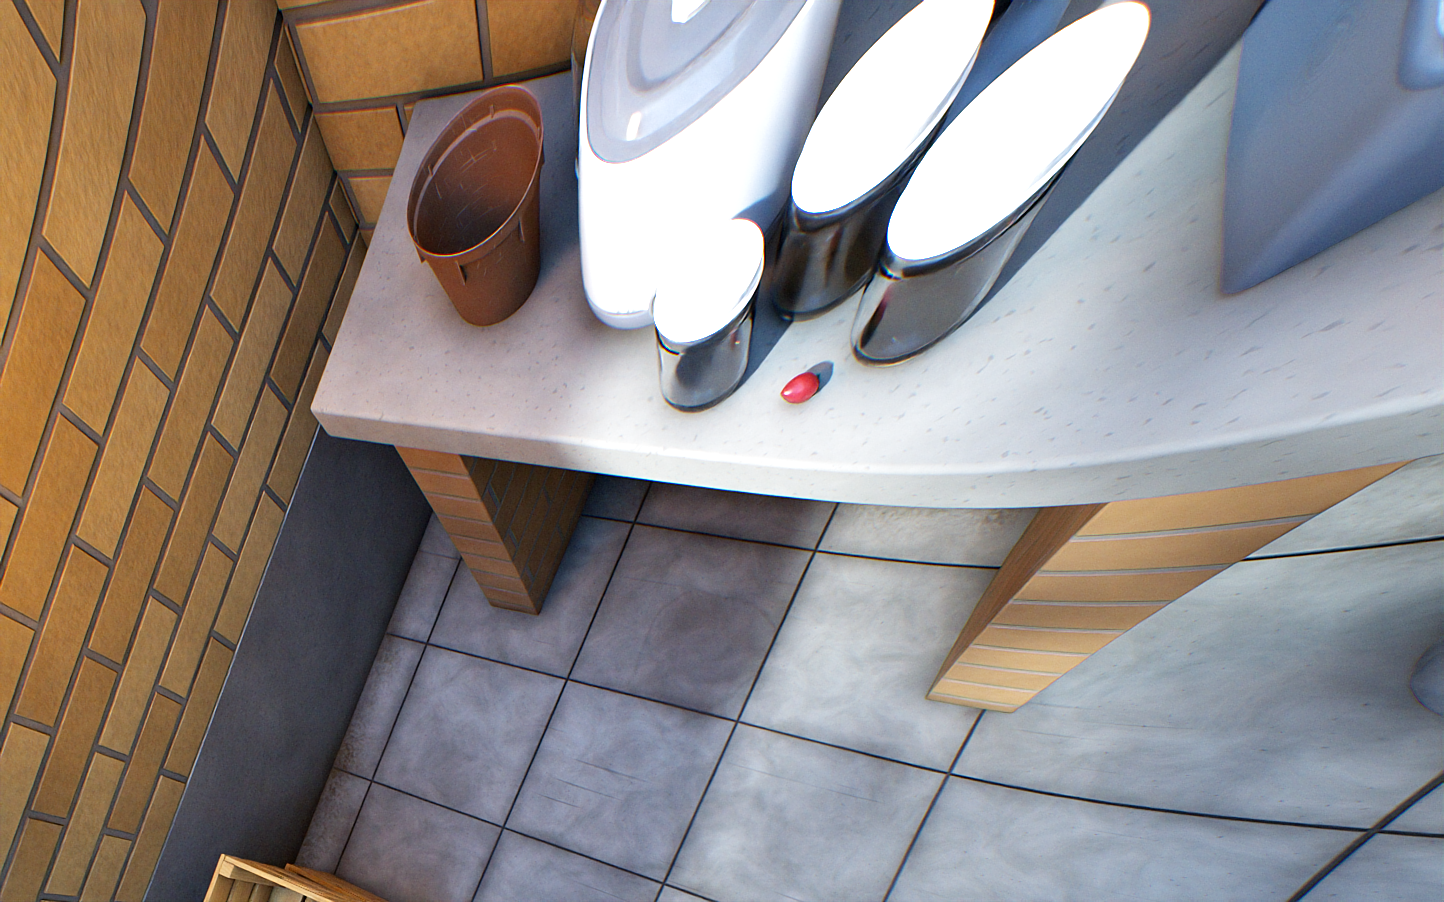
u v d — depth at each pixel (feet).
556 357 2.891
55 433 3.007
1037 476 2.319
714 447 2.628
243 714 4.572
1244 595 3.830
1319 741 3.717
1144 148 2.334
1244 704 3.782
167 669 3.940
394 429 3.230
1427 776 3.647
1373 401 2.134
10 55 2.561
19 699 3.312
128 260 3.005
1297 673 3.757
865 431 2.452
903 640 4.234
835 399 2.495
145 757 4.043
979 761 4.055
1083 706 3.934
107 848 4.060
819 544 4.453
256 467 3.941
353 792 5.571
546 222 2.956
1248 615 3.818
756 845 4.443
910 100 2.162
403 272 3.201
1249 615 3.817
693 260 2.317
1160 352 2.248
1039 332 2.334
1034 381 2.319
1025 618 3.205
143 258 3.050
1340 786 3.689
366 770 5.541
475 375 3.025
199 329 3.372
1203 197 2.281
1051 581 2.958
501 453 3.094
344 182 3.721
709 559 4.682
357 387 3.249
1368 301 2.166
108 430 3.198
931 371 2.407
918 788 4.145
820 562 4.432
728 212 2.385
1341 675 3.728
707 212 2.372
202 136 3.106
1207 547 2.718
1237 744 3.772
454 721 5.285
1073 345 2.305
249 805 4.969
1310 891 3.678
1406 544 3.746
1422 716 3.669
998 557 4.116
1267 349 2.194
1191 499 2.547
